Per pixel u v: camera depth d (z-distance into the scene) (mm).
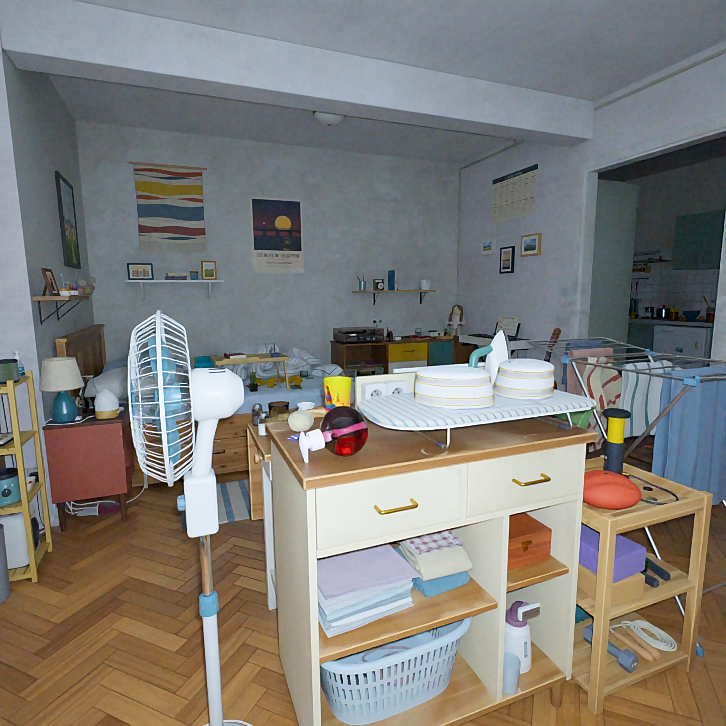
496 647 1249
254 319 4506
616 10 2350
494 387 1299
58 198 3006
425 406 1157
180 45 2413
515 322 4351
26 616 1782
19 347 2330
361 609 1143
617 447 1580
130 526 2470
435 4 2287
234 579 2002
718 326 2756
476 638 1337
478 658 1334
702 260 4888
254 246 4411
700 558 1431
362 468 986
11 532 1973
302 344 4719
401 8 2317
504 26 2482
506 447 1117
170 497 2821
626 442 3770
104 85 3135
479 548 1294
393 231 4923
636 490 1356
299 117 3733
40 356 2419
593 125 3485
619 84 3190
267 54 2575
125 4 2265
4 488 1924
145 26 2345
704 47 2715
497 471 1144
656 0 2272
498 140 4342
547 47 2699
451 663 1296
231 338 4450
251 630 1697
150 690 1443
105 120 3760
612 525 1259
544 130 3327
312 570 995
